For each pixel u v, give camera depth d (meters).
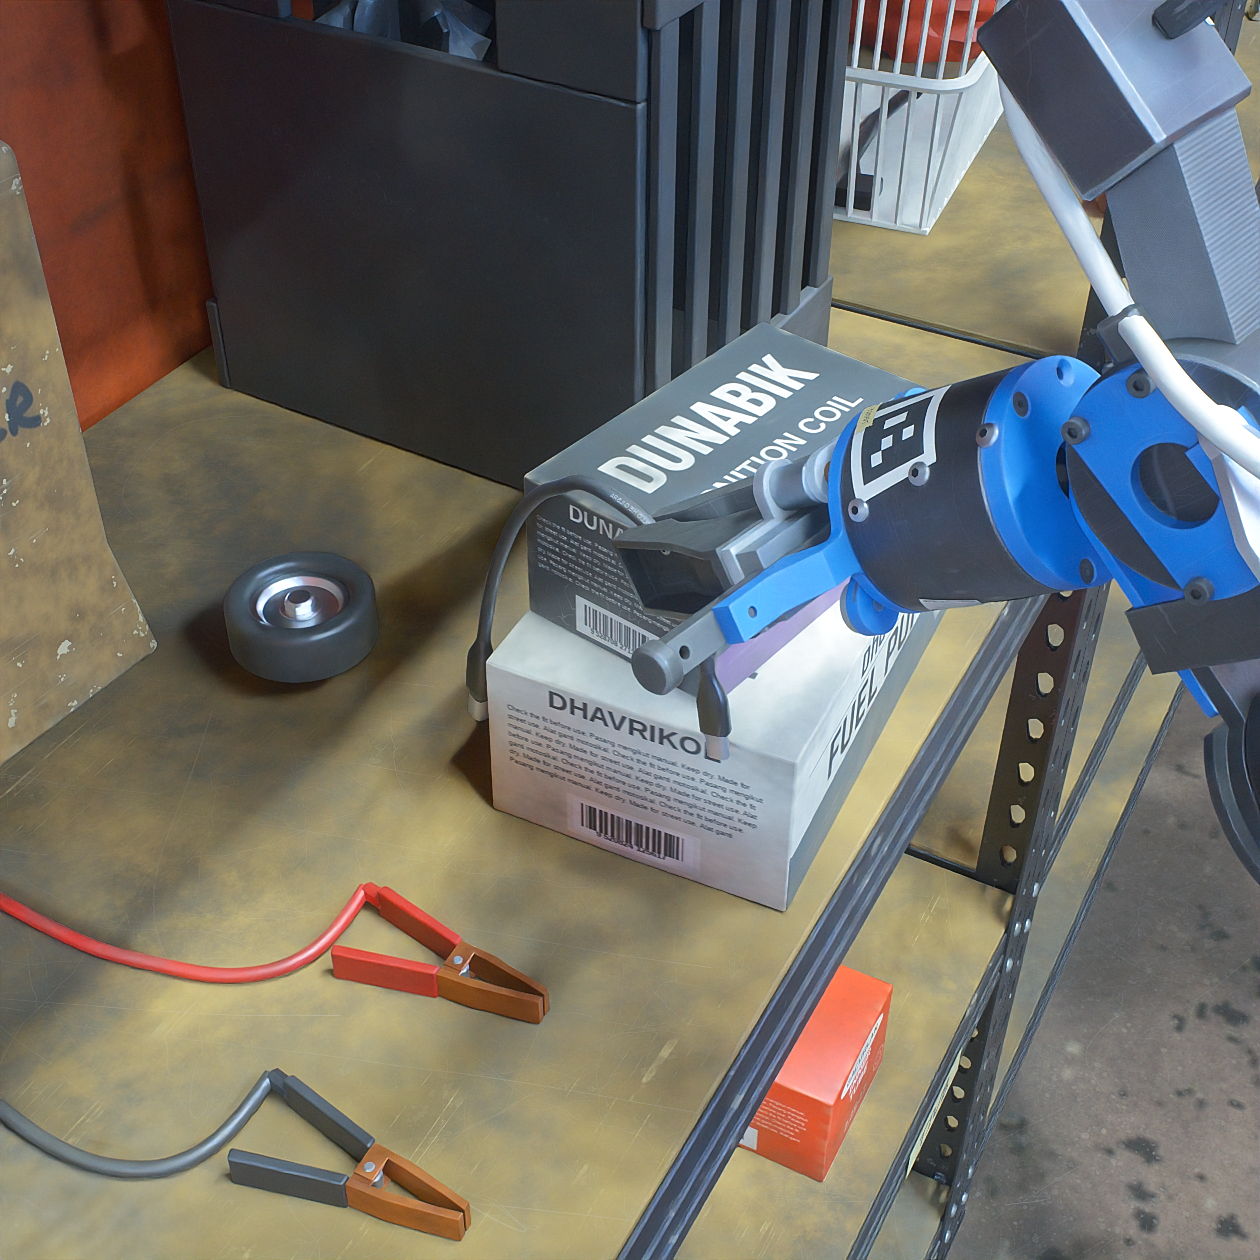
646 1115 0.545
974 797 1.219
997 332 0.935
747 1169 0.984
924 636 0.712
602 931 0.604
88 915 0.608
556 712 0.601
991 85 1.064
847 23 0.791
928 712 0.694
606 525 0.571
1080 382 0.411
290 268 0.809
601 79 0.661
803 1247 0.946
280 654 0.662
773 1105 0.955
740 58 0.707
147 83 0.839
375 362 0.815
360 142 0.743
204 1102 0.548
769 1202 0.968
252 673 0.711
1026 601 0.785
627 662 0.602
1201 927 1.712
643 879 0.623
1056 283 0.979
